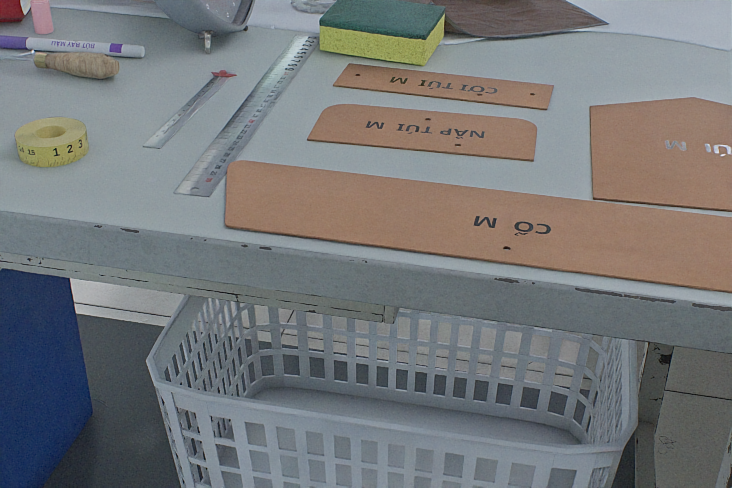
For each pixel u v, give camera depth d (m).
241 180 0.700
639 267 0.610
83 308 1.949
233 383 1.346
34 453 1.242
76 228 0.659
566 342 1.867
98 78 0.856
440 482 1.038
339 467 1.303
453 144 0.752
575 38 0.952
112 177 0.709
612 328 0.604
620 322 0.601
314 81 0.859
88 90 0.839
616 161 0.731
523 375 1.351
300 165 0.726
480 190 0.691
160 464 1.310
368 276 0.626
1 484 1.173
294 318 1.926
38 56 0.863
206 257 0.647
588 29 0.966
